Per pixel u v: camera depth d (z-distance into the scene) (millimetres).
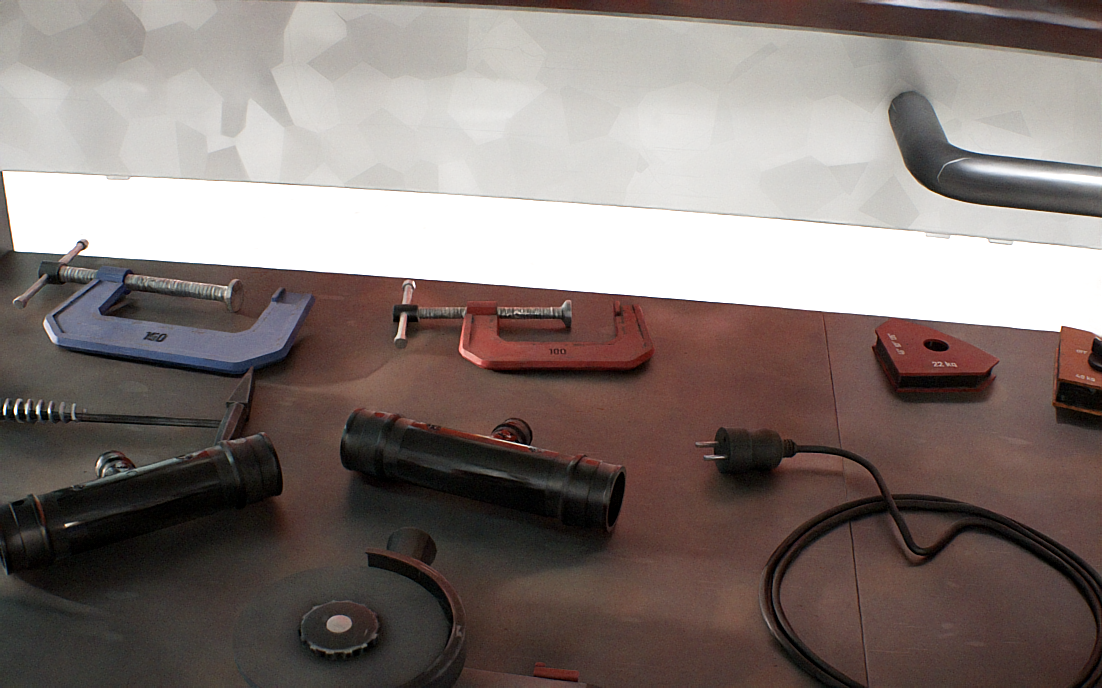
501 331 1243
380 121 357
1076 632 879
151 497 929
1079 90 327
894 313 1751
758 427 1107
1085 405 1138
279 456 1053
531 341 1227
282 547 950
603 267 1848
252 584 913
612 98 346
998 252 1938
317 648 710
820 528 975
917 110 321
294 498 1003
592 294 1314
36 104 367
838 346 1234
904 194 348
